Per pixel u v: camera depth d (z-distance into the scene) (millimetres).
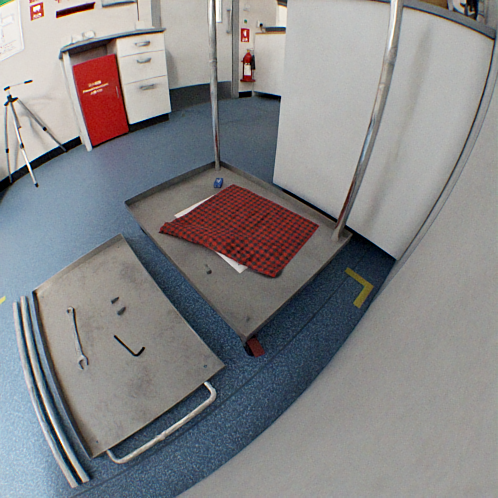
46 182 1164
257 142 1374
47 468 250
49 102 1154
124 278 659
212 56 518
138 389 447
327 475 77
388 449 59
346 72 410
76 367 459
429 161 388
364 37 310
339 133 541
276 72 2144
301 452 138
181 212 682
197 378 477
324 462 94
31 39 640
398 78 327
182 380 472
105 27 1014
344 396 181
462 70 196
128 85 1305
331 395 226
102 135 1458
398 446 55
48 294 601
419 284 213
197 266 545
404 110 367
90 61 984
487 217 99
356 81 409
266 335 556
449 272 136
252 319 457
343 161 585
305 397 366
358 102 443
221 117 1813
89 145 1413
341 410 155
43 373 429
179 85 1927
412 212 495
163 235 616
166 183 770
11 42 518
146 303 605
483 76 164
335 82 451
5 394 347
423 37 212
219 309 442
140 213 683
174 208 696
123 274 669
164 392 449
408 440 53
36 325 523
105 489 262
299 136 648
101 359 485
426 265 230
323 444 121
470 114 243
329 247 592
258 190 764
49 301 583
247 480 158
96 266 688
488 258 79
